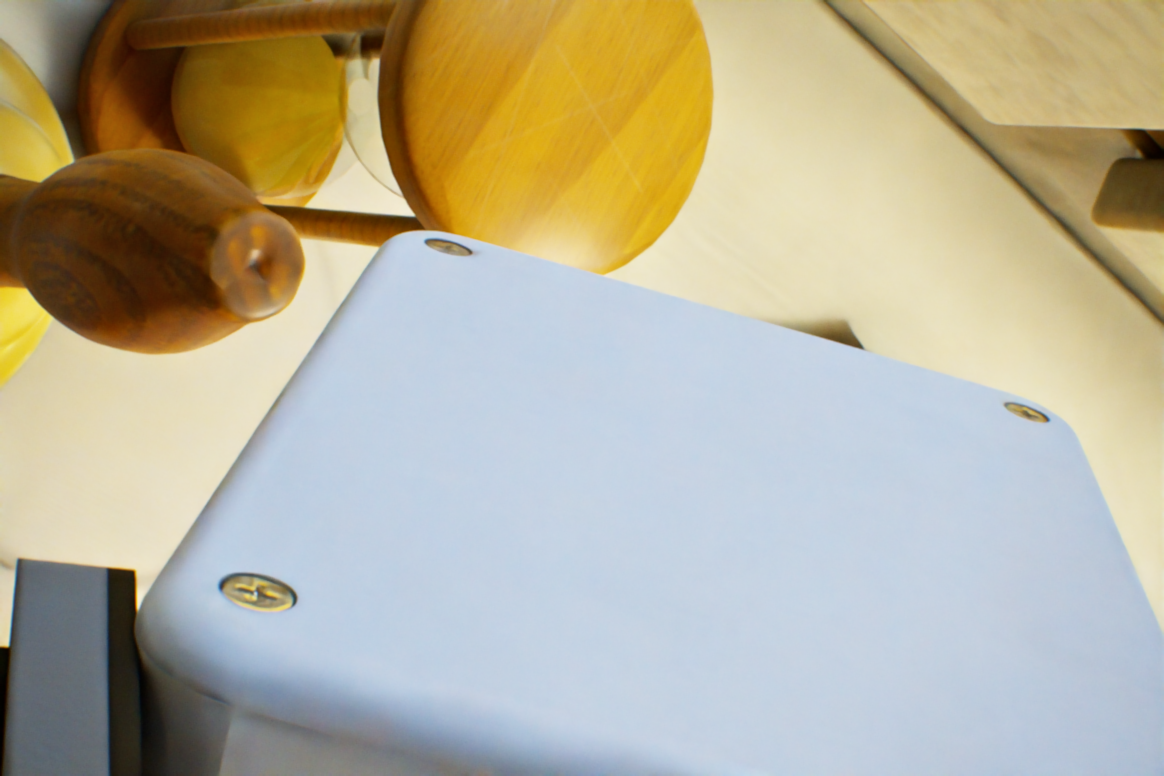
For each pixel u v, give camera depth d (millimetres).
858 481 144
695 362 160
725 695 107
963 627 124
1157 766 113
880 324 501
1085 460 165
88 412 381
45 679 97
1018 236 528
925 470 150
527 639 107
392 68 274
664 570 121
